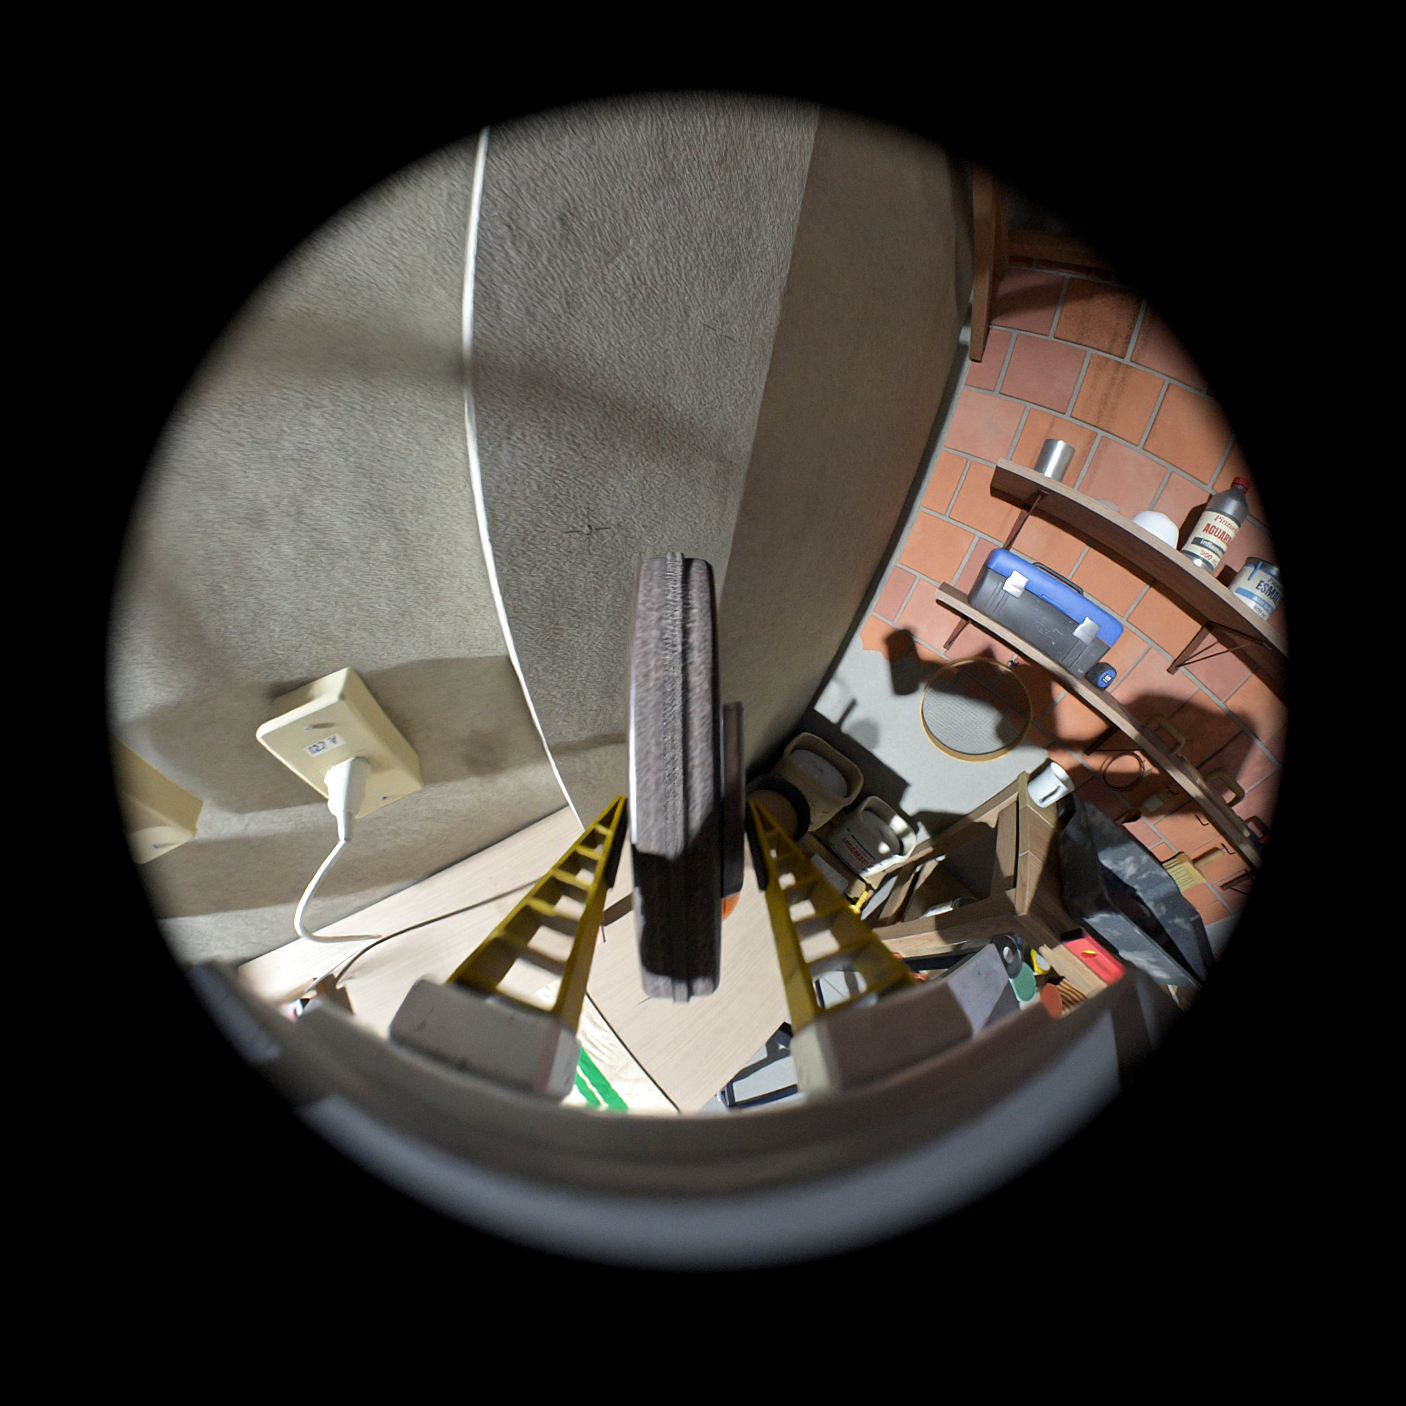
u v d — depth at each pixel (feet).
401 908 0.773
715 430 0.545
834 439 1.114
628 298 0.263
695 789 0.236
